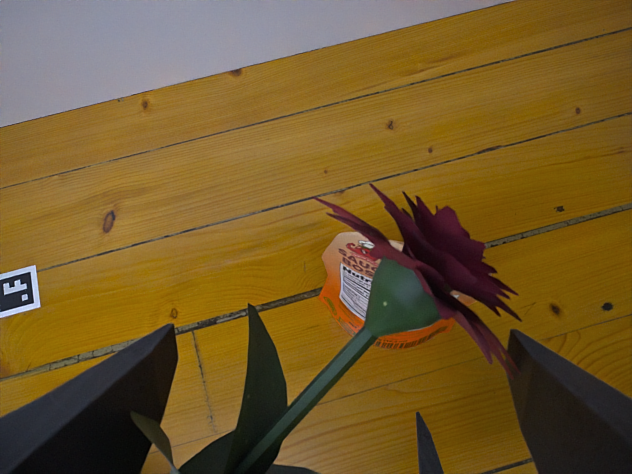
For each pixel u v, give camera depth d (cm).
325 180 52.5
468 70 56.1
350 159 53.2
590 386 9.5
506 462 44.1
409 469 44.1
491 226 50.6
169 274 49.9
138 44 49.8
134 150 54.1
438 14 57.4
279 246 50.5
